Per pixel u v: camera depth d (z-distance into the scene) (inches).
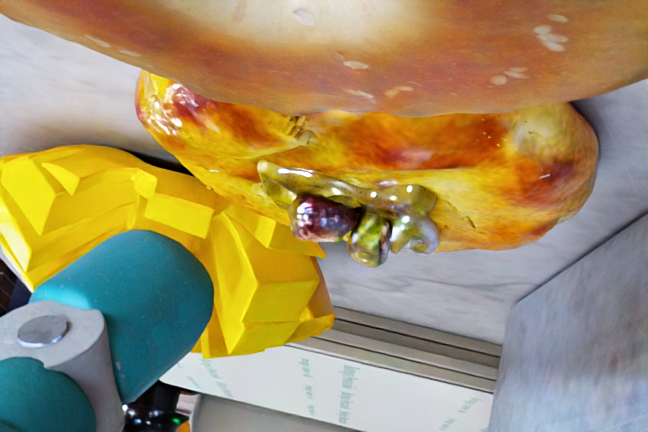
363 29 4.36
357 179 7.25
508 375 11.82
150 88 7.44
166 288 6.36
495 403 12.12
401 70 4.56
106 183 10.02
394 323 15.34
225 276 10.66
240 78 5.11
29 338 5.86
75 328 5.94
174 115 7.26
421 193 7.20
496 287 12.25
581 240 9.89
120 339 6.06
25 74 9.13
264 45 4.67
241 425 27.64
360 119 6.60
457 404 16.99
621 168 8.03
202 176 8.35
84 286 6.16
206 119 7.08
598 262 9.49
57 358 5.72
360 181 7.27
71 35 5.21
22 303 315.16
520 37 4.01
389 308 14.69
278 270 10.20
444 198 7.32
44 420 5.43
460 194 7.20
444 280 12.50
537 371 10.64
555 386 9.88
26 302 311.14
